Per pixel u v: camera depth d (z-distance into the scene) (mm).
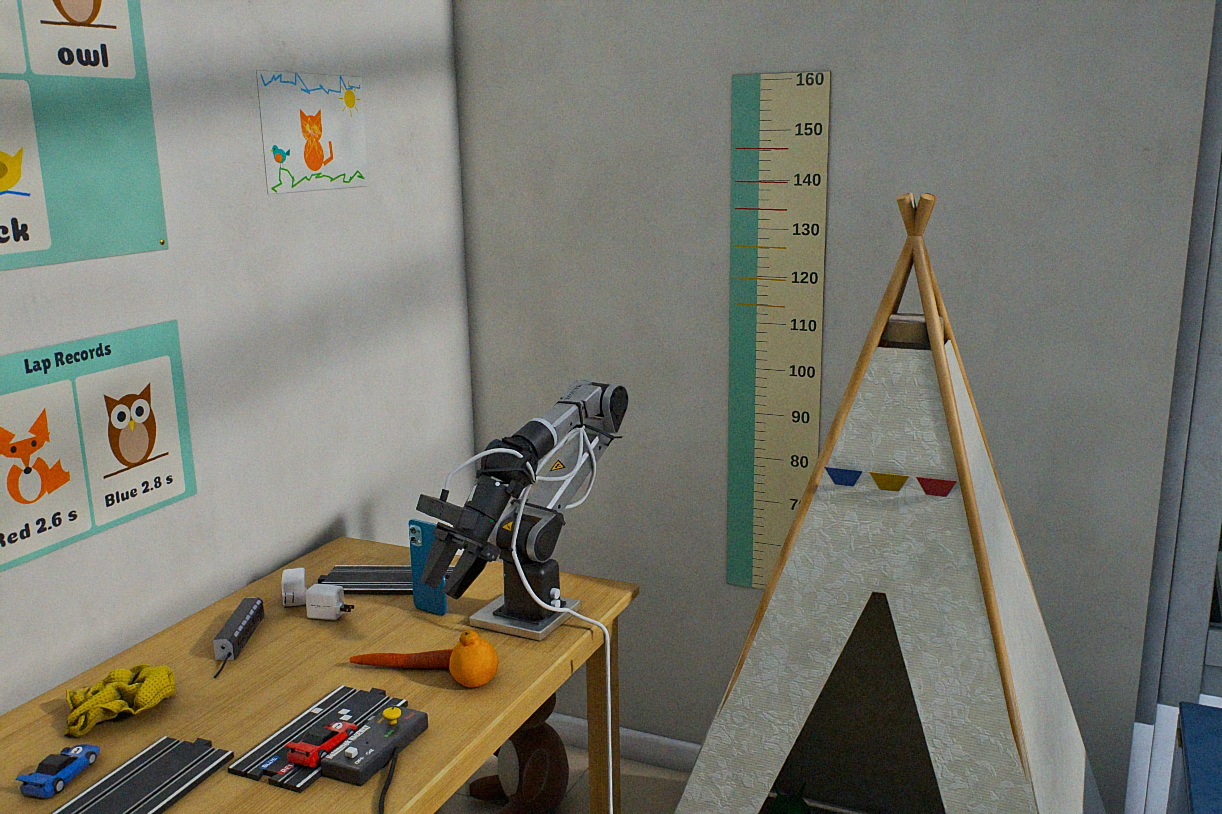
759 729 1738
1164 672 2198
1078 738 2051
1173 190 1931
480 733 1452
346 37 2102
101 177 1619
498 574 1978
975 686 1615
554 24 2334
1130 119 1932
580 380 1901
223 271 1861
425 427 2469
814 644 1713
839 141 2147
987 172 2049
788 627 1731
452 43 2435
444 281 2488
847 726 2314
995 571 1672
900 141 2100
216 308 1854
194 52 1762
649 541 2533
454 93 2459
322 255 2093
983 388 2144
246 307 1919
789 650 1728
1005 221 2056
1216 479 2077
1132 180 1953
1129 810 2279
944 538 1647
